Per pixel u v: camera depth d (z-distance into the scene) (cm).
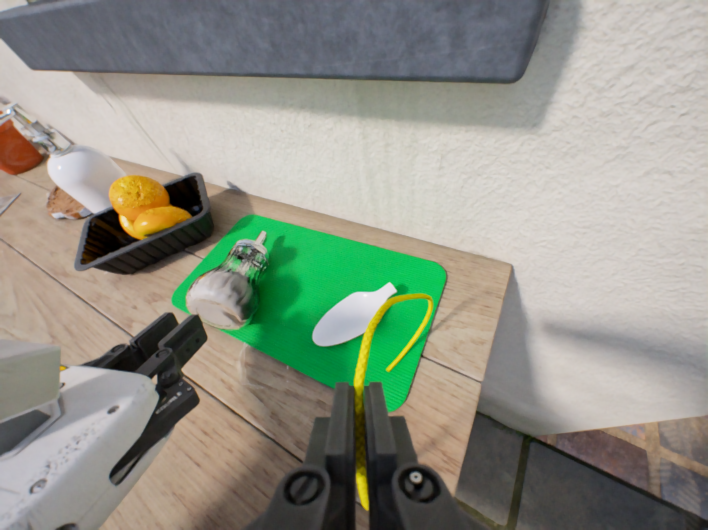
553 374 47.3
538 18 12.6
